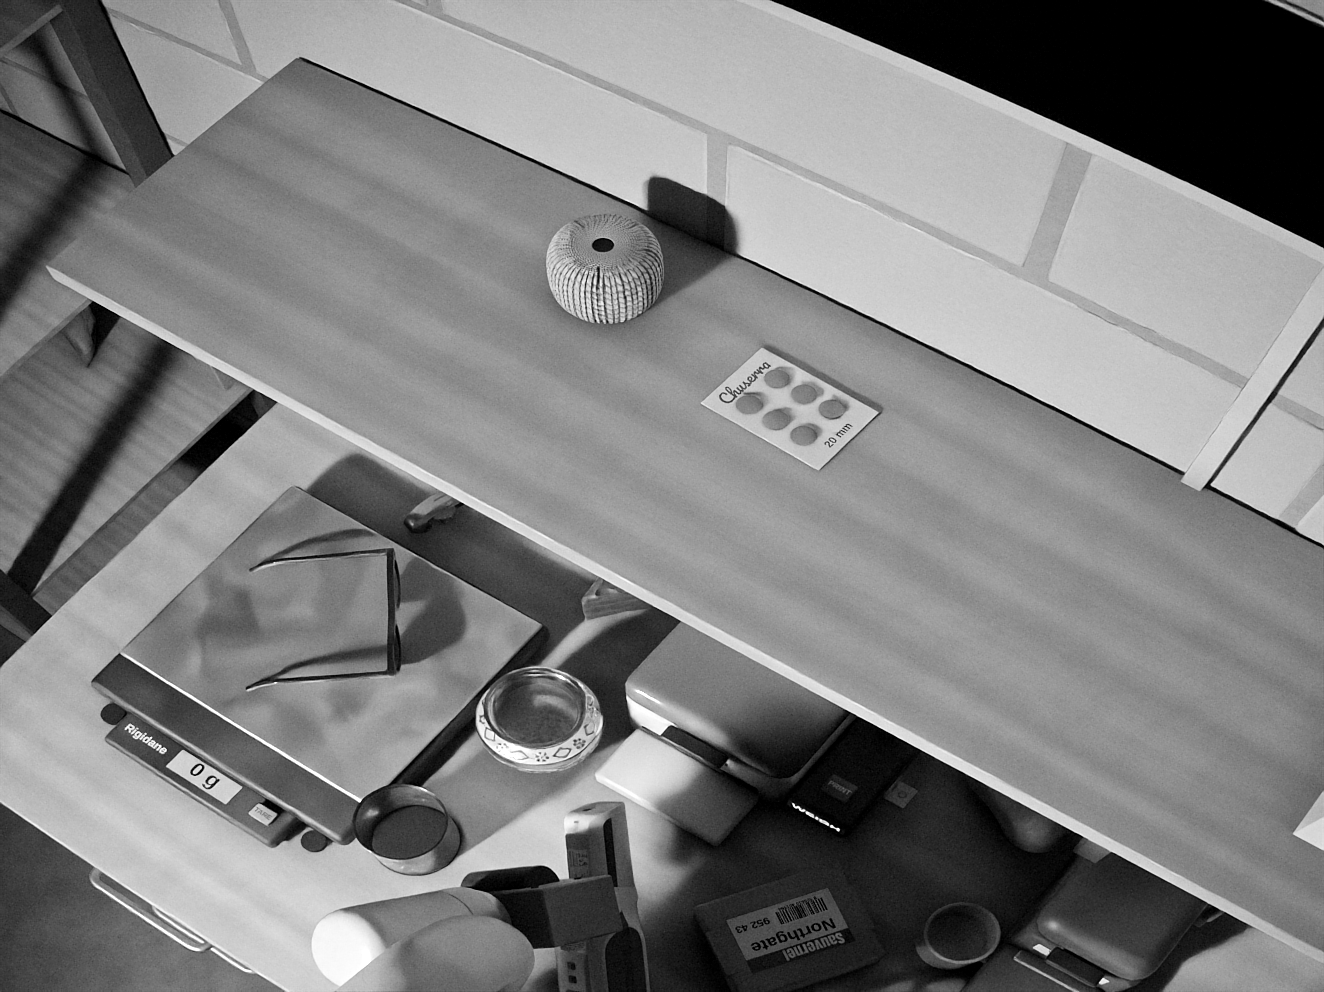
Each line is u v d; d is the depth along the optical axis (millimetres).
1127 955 1376
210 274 1293
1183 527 1167
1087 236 1010
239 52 1451
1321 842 1051
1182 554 1158
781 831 1609
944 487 1188
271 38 1387
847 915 1511
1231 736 1099
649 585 1166
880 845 1598
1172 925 1385
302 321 1270
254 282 1288
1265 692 1111
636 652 1695
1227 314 995
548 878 1404
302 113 1359
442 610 1671
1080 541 1166
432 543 1756
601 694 1677
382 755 1609
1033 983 1489
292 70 1380
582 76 1178
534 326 1259
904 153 1044
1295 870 1056
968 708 1118
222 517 1779
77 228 1856
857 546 1172
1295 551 1155
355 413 1234
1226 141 779
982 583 1156
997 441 1202
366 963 1245
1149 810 1080
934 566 1163
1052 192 994
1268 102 738
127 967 2448
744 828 1612
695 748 1532
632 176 1267
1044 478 1188
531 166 1324
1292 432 1063
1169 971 1528
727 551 1174
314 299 1278
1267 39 702
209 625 1674
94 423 2221
